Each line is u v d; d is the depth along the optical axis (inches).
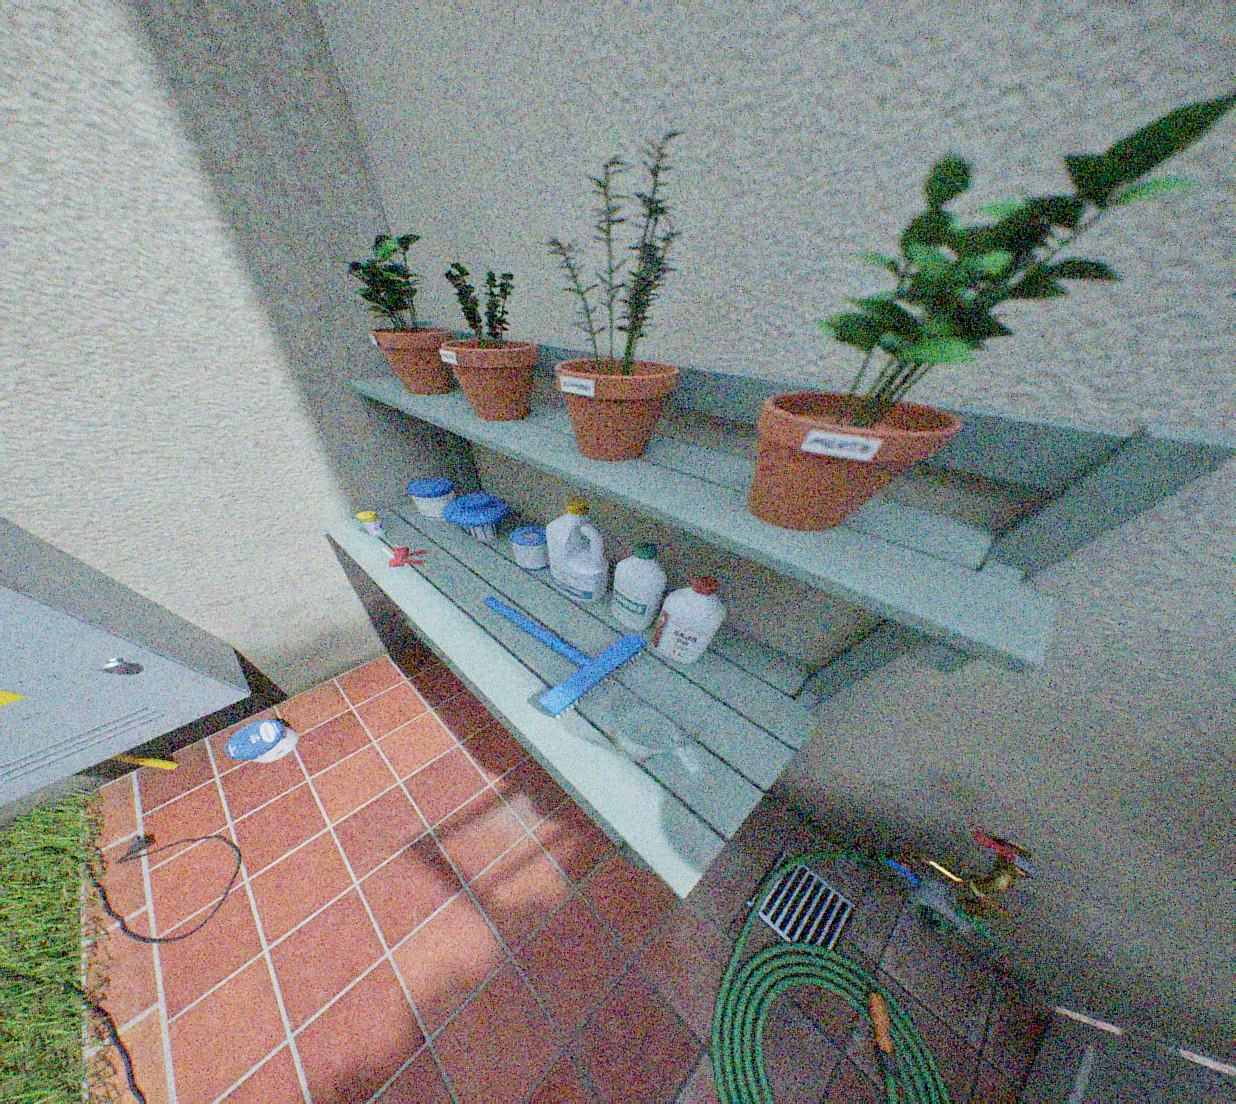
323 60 22.45
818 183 12.42
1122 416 11.13
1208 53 7.69
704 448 20.87
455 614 29.53
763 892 37.38
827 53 10.78
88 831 39.52
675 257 16.66
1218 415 10.06
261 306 27.37
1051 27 8.55
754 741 21.76
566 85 15.53
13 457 24.79
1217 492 10.81
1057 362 11.33
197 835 40.66
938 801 26.20
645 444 18.97
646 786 19.68
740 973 33.01
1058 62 8.73
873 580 11.64
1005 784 21.64
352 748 48.55
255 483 34.28
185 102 20.63
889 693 23.35
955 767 23.36
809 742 32.57
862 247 12.62
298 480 36.35
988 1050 30.23
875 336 9.37
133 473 28.84
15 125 18.34
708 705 23.57
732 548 13.70
